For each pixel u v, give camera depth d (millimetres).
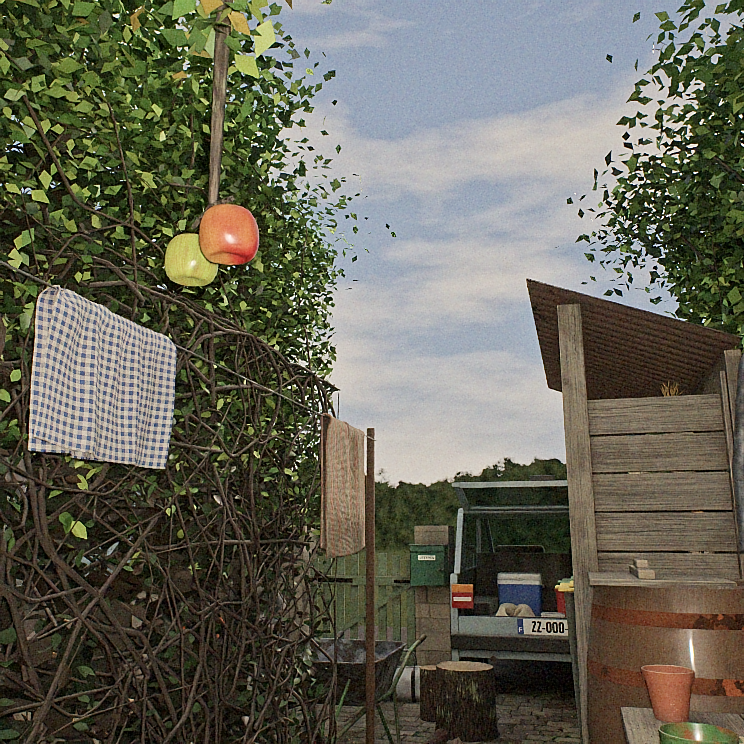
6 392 1531
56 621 1548
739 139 2807
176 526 2259
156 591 2176
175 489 2088
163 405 1658
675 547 2281
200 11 980
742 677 1628
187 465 2368
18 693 1602
